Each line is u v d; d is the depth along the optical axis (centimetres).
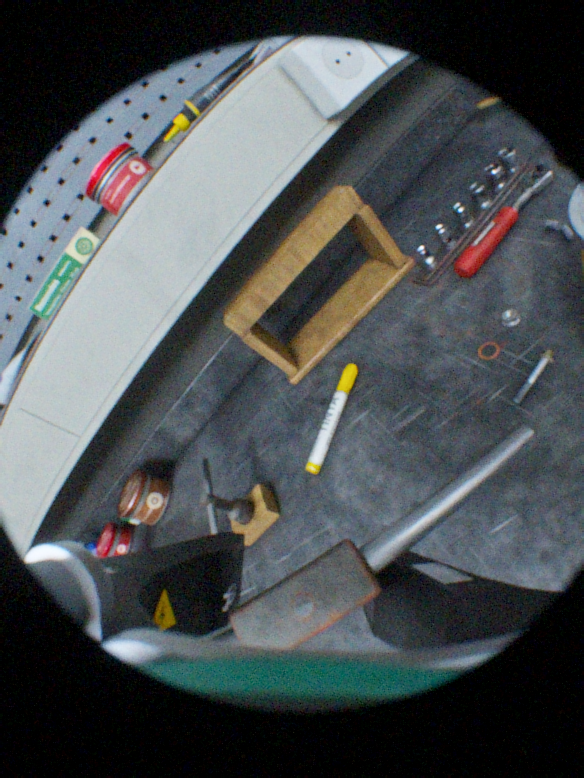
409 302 38.8
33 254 38.5
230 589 8.8
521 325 26.3
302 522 32.3
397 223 51.4
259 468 42.5
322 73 25.9
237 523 35.9
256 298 39.8
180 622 6.9
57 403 34.9
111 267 31.1
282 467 39.3
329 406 39.1
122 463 61.5
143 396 57.0
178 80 36.6
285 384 49.3
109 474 61.5
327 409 39.1
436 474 25.1
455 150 51.0
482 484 9.0
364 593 7.8
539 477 19.5
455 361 29.5
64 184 36.2
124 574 5.8
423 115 50.6
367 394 35.6
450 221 41.4
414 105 50.4
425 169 55.0
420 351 33.4
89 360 34.4
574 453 18.6
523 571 17.2
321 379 43.3
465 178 44.2
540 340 24.3
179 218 31.6
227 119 28.7
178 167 29.2
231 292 54.7
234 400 59.4
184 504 52.0
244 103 28.5
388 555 8.4
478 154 45.1
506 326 27.4
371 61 26.6
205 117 28.0
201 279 35.5
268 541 34.1
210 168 30.4
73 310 31.4
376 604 8.6
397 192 56.1
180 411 59.9
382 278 43.7
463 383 27.7
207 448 56.8
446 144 54.7
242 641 7.5
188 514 49.3
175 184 29.9
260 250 53.3
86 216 39.4
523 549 17.9
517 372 24.5
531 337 25.0
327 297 54.9
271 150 31.7
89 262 30.0
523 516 19.0
